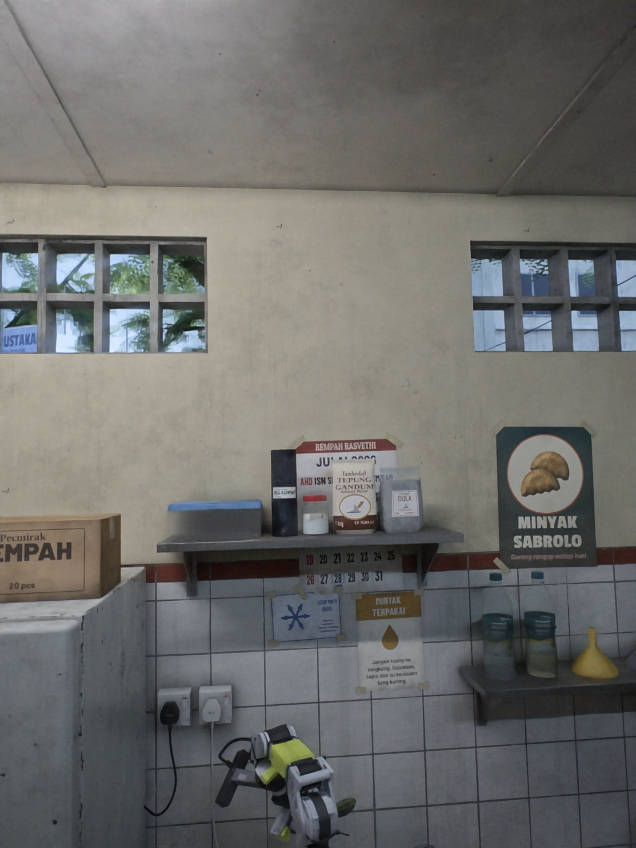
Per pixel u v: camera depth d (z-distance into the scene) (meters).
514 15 1.102
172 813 1.579
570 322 1.831
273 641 1.638
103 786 1.153
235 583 1.644
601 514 1.758
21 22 1.092
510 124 1.448
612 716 1.711
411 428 1.726
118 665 1.283
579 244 1.842
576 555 1.739
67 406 1.641
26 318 13.910
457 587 1.700
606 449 1.776
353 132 1.467
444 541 1.495
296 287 1.729
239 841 1.589
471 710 1.675
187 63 1.210
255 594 1.646
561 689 1.502
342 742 1.635
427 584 1.693
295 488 1.555
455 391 1.747
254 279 1.719
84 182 1.682
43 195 1.683
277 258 1.731
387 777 1.639
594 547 1.746
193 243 1.744
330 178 1.691
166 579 1.627
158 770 1.585
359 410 1.716
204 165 1.605
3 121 1.389
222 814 1.591
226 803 1.328
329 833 1.107
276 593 1.651
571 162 1.634
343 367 1.722
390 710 1.654
